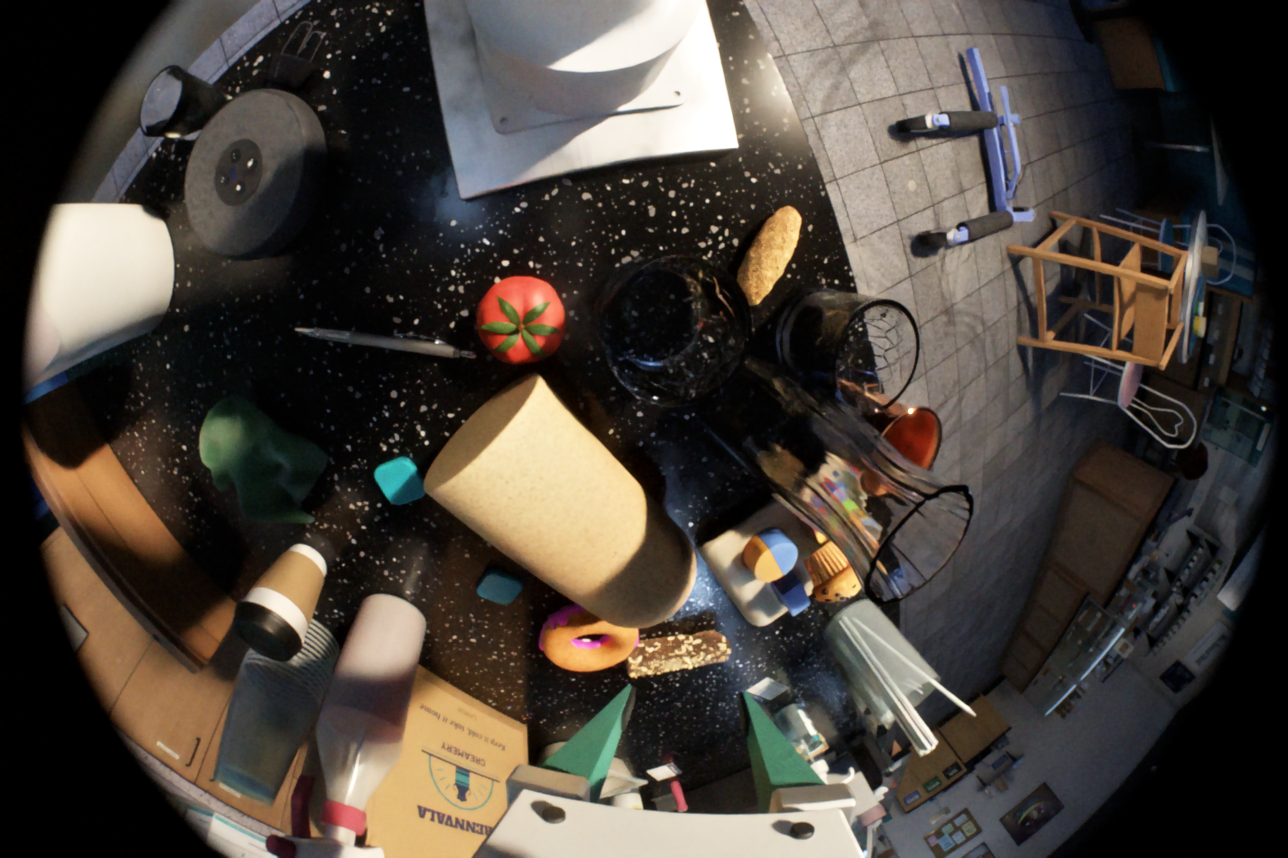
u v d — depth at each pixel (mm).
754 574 362
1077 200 1307
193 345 208
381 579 323
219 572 276
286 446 234
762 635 474
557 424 229
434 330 262
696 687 492
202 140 137
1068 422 1928
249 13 461
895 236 1157
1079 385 1829
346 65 176
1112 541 1867
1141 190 1454
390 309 249
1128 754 1891
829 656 551
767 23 833
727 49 230
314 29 154
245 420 214
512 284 232
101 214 98
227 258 180
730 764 673
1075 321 1596
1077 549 2281
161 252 162
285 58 147
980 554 2124
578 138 227
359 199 216
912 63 937
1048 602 2734
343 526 296
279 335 231
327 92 179
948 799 3345
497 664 395
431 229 237
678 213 271
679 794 621
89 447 165
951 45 922
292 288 223
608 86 177
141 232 138
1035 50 959
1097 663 2017
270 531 279
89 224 87
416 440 286
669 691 482
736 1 215
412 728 299
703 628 439
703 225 278
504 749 386
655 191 262
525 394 229
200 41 124
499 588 345
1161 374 1999
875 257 1168
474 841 242
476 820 267
